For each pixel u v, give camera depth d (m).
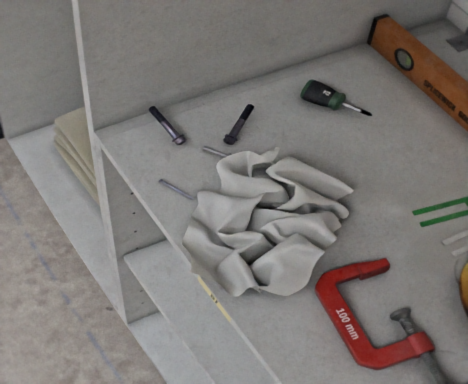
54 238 1.932
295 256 0.892
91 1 0.852
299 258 0.893
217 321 1.291
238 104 1.097
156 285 1.325
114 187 1.164
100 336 1.781
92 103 1.005
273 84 1.123
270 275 0.891
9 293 1.832
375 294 0.930
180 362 1.582
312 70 1.145
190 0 0.928
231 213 0.928
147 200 0.993
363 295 0.928
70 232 1.754
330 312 0.897
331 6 1.069
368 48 1.180
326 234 0.921
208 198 0.965
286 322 0.902
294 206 0.948
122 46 0.941
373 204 1.008
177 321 1.287
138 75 1.002
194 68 1.046
